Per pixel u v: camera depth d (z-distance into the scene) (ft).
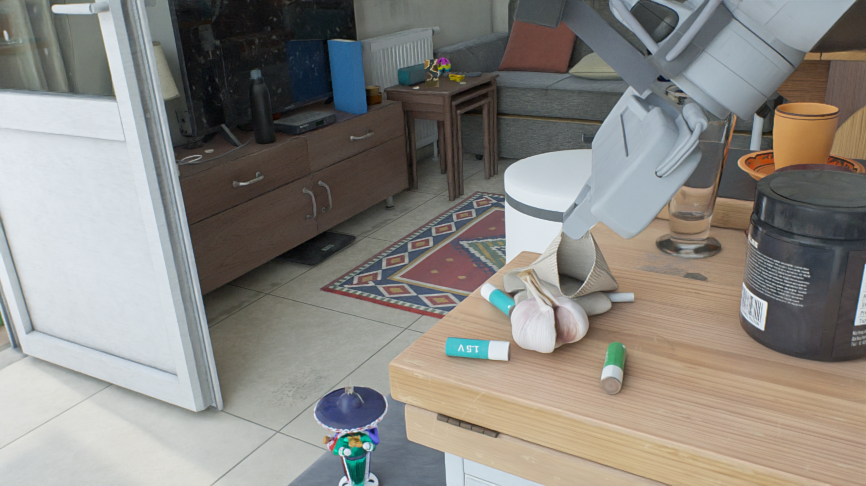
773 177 1.836
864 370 1.700
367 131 10.030
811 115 2.741
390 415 3.813
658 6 1.605
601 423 1.574
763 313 1.784
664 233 2.836
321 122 9.295
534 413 1.654
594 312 1.991
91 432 6.301
